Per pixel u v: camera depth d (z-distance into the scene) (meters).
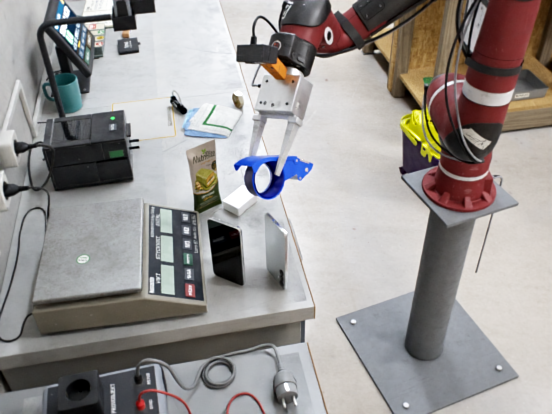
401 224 2.751
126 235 1.265
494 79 1.254
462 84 1.451
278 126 3.397
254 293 1.267
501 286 2.453
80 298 1.145
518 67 1.246
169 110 1.834
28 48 1.833
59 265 1.202
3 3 1.618
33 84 1.836
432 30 3.411
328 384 2.124
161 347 1.241
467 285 2.461
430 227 1.830
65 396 0.955
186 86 1.945
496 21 1.192
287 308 1.234
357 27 1.329
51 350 1.173
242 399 1.077
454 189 1.679
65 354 1.187
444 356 2.187
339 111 3.504
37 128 1.755
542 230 2.700
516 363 2.172
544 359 2.182
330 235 2.706
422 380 2.113
